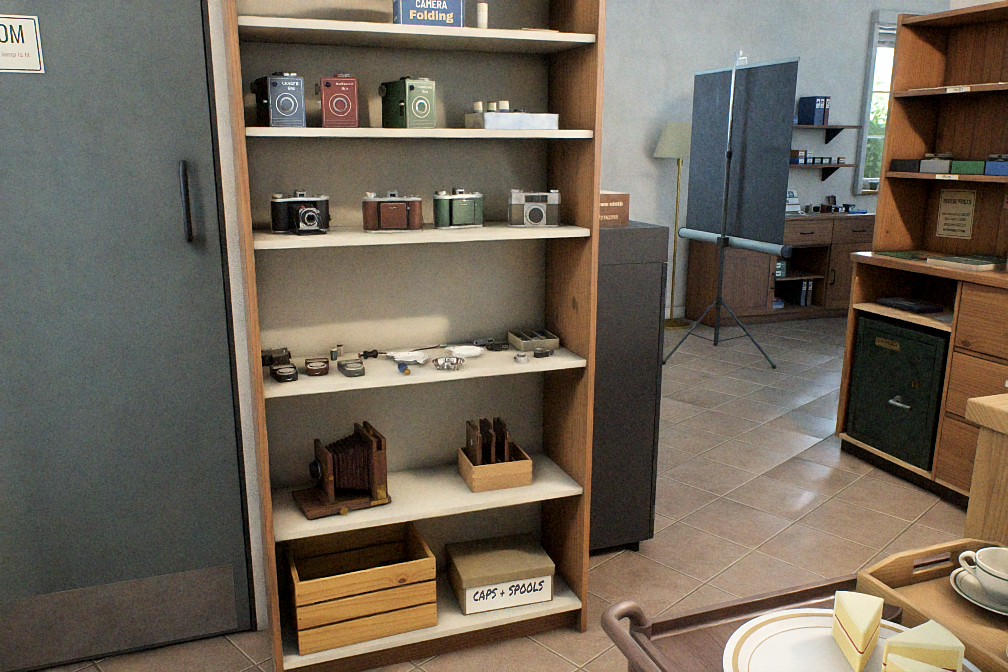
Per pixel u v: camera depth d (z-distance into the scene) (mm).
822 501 3128
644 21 5796
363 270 2134
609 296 2465
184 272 2009
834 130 6454
